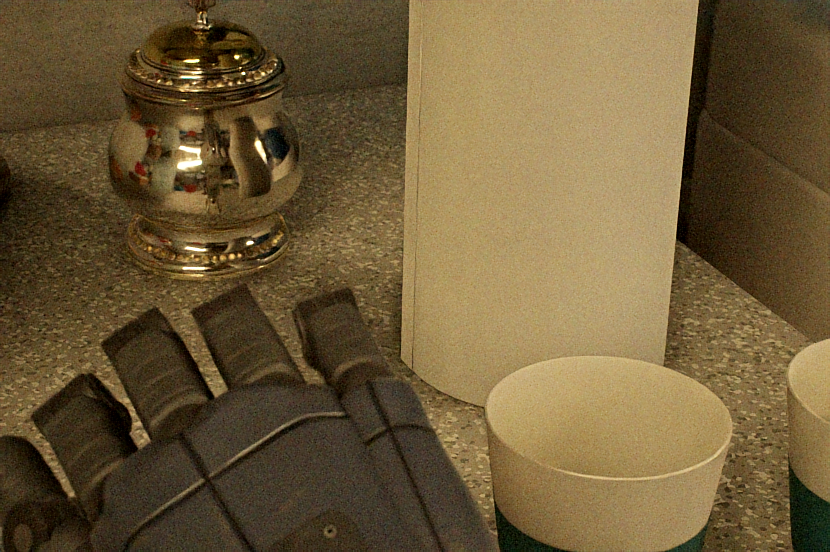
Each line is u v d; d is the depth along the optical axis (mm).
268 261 904
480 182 751
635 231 765
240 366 440
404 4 1123
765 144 1091
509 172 744
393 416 419
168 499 413
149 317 471
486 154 745
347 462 410
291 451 411
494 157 744
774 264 1102
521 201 748
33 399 790
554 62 722
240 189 870
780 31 1064
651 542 587
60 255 914
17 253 915
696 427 628
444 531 403
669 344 848
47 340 836
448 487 410
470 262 768
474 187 753
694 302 886
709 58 1138
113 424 450
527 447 641
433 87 753
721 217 1147
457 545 401
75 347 831
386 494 409
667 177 769
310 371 817
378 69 1134
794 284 1087
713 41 1129
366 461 413
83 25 1049
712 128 1142
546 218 750
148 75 867
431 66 751
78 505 459
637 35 725
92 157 1024
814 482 623
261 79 870
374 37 1124
